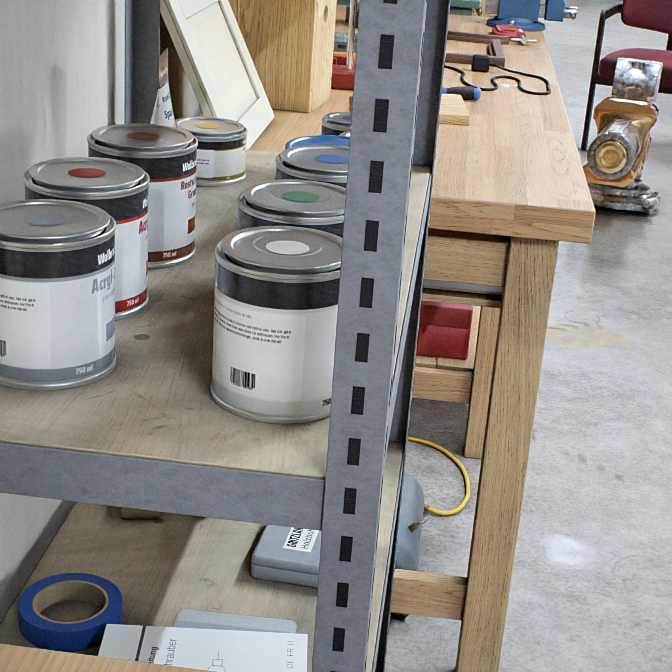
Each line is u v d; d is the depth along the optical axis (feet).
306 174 3.706
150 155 3.814
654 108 15.795
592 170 14.638
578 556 8.305
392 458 5.798
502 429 6.269
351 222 2.515
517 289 5.985
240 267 2.872
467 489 9.000
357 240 2.528
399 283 2.568
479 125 7.198
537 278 5.953
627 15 19.713
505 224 5.721
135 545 4.957
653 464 9.635
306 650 4.140
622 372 11.304
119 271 3.484
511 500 6.412
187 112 6.954
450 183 5.932
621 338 12.096
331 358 2.979
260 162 5.309
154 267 3.957
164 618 4.516
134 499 2.827
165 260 3.969
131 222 3.463
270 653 4.112
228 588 4.720
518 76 8.821
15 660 2.385
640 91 16.469
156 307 3.646
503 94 8.145
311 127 6.858
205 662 4.045
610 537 8.564
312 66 7.115
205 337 3.457
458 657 6.825
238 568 4.852
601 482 9.303
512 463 6.333
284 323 2.890
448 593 6.744
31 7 4.315
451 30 10.750
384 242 2.522
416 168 5.391
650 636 7.509
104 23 5.197
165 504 2.822
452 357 9.643
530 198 5.775
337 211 3.315
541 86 8.511
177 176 3.891
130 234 3.473
